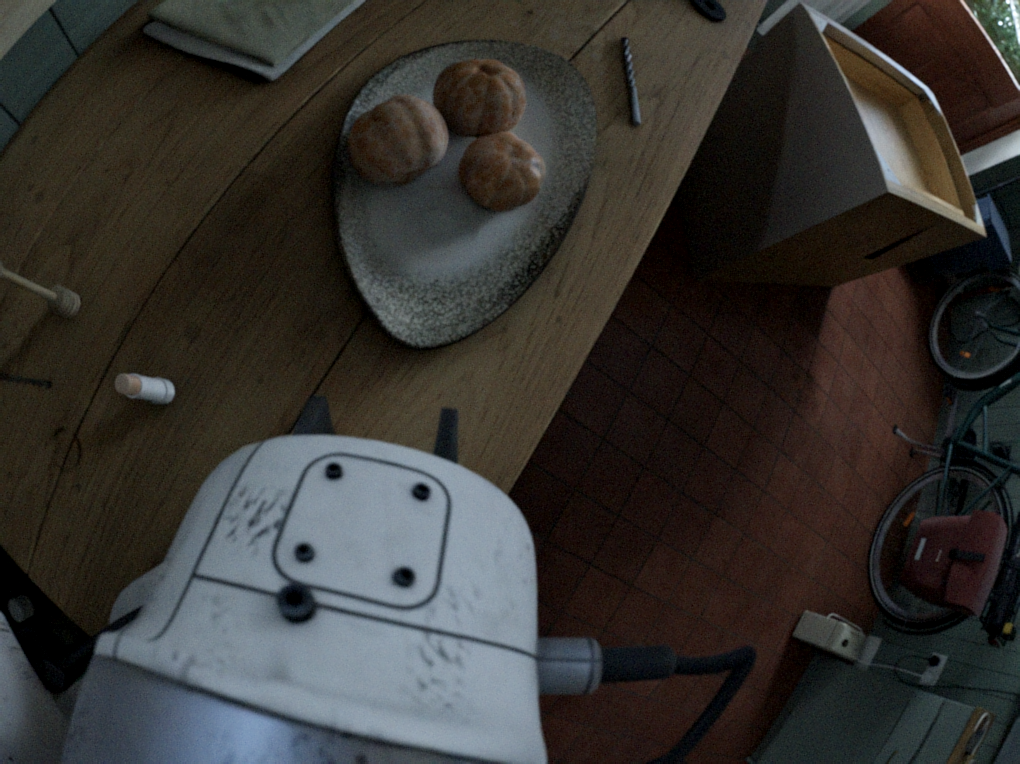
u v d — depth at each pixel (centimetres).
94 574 25.3
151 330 28.5
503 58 35.8
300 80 32.7
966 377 144.6
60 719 7.0
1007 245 127.6
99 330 27.3
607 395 134.3
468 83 28.8
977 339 172.2
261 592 5.8
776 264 129.4
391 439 32.1
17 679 6.0
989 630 85.1
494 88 29.1
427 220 33.5
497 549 8.0
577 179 35.5
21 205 25.3
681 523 136.5
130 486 27.1
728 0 47.3
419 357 33.1
